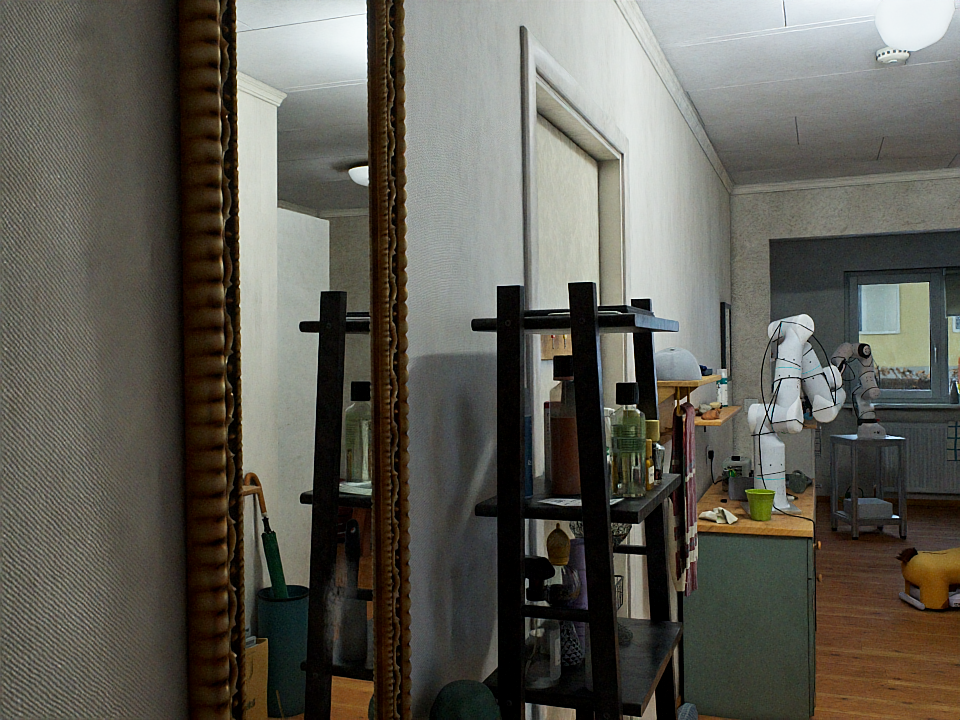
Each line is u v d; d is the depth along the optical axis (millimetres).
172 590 788
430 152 1322
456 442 1404
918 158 4982
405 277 1144
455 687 1251
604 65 2408
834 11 2784
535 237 1759
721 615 3425
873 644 4245
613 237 2593
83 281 697
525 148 1732
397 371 1144
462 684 1254
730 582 3411
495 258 1582
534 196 1756
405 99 1143
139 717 749
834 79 3488
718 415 3611
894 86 3597
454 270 1404
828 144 4599
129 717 738
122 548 733
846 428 8121
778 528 3336
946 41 3077
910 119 4124
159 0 781
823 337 8171
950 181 5287
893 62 3166
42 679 656
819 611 4794
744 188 5680
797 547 3322
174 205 796
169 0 793
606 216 2598
